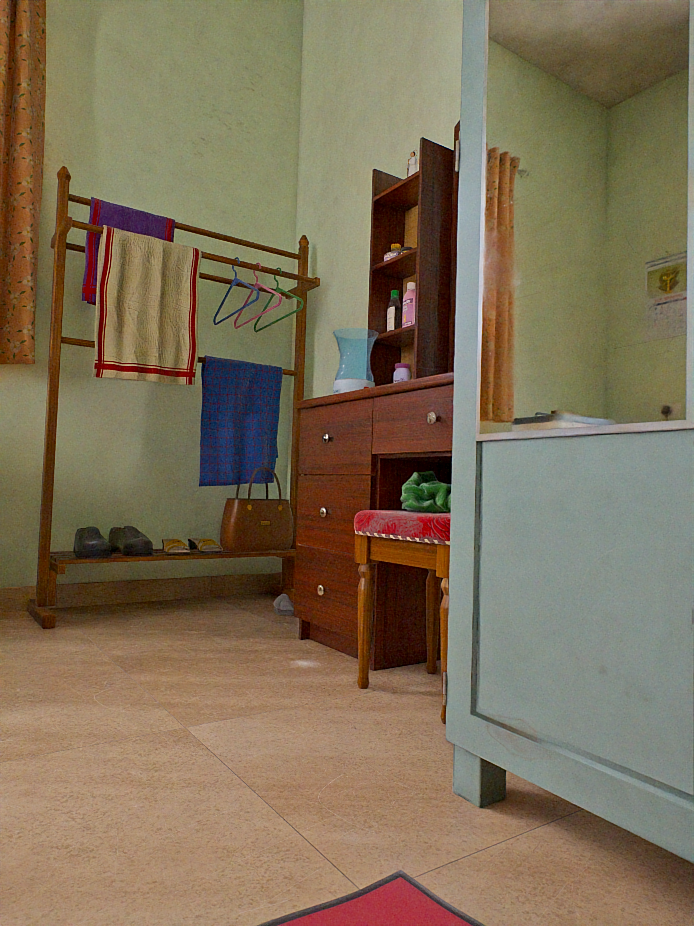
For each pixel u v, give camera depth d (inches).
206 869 31.14
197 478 105.54
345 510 70.02
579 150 33.21
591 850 33.88
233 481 99.68
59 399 94.04
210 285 107.54
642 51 30.55
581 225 32.86
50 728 48.07
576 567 32.37
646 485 29.52
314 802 38.05
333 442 72.74
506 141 37.45
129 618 87.31
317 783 40.49
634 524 29.91
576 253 33.02
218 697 56.18
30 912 27.69
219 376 98.89
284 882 30.31
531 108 36.02
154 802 37.47
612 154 31.59
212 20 108.78
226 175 109.59
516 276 36.28
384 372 86.19
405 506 57.88
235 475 99.82
